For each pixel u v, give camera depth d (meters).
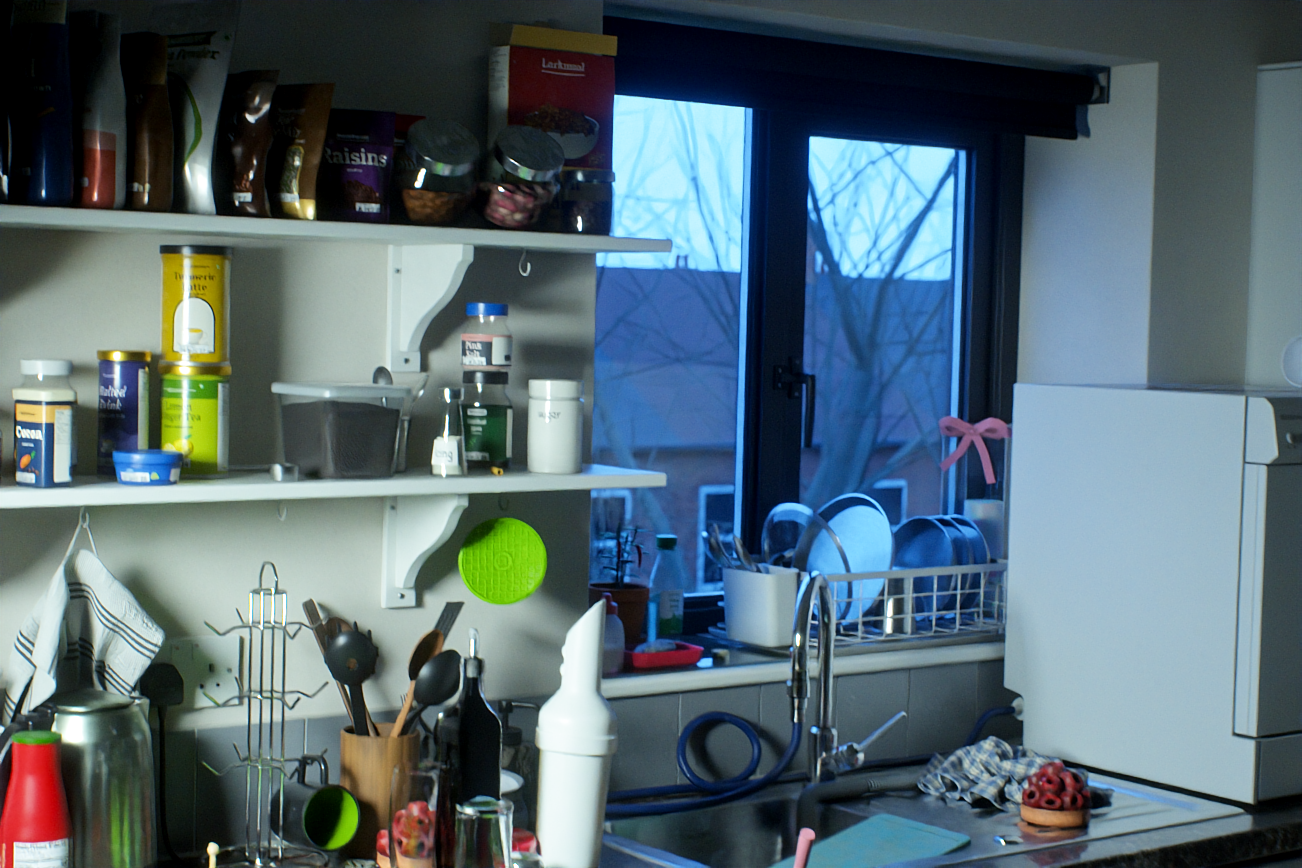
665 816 3.092
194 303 2.660
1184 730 3.321
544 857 2.755
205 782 2.805
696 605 3.671
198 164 2.572
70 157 2.479
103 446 2.630
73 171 2.486
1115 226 3.886
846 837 3.035
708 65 3.403
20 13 2.494
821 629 3.264
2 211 2.411
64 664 2.629
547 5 3.056
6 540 2.641
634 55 3.300
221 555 2.809
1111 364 3.896
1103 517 3.442
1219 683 3.268
